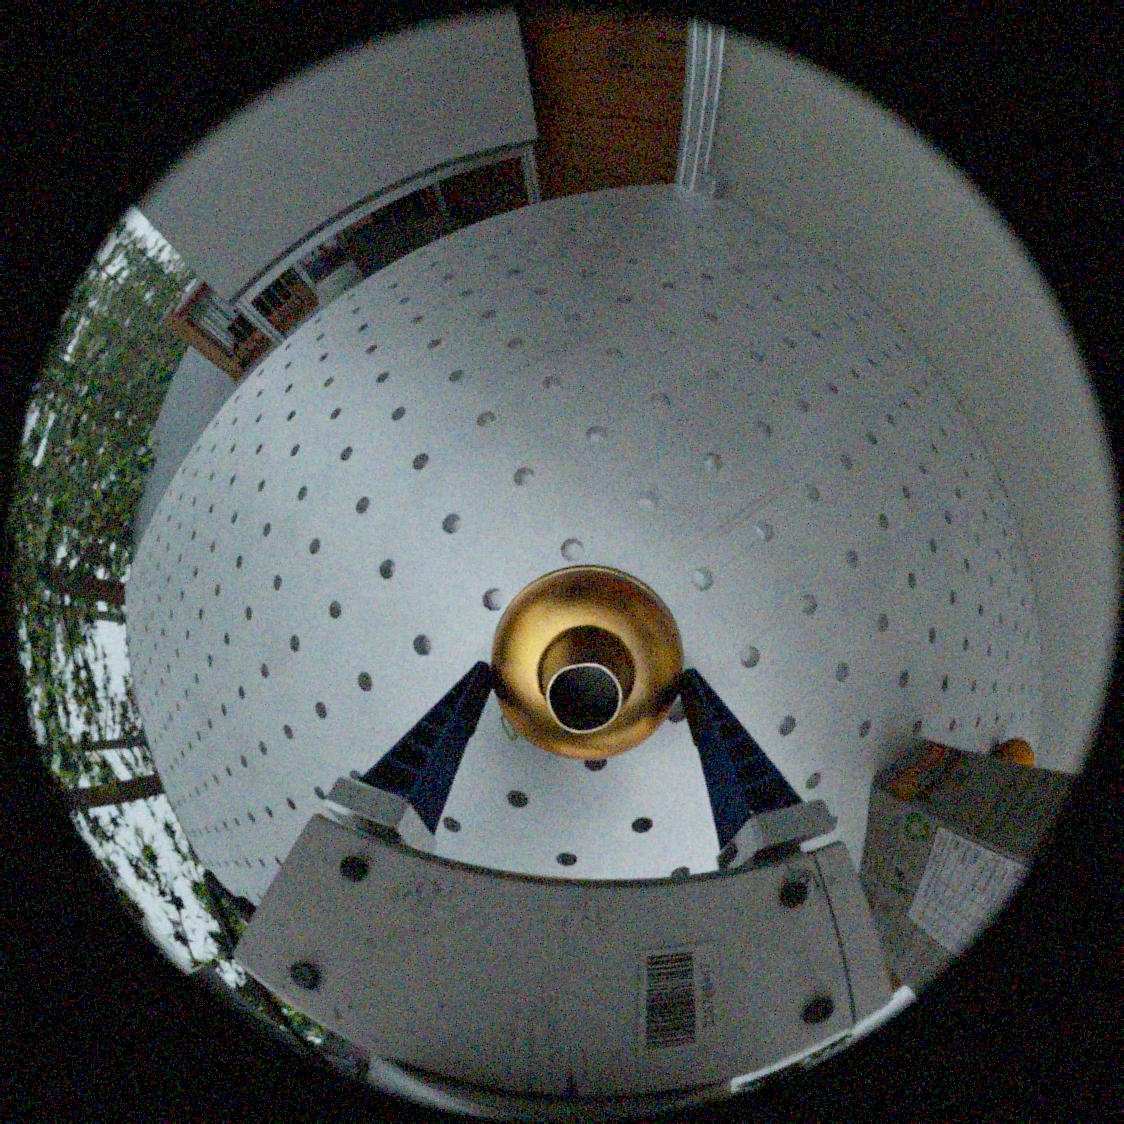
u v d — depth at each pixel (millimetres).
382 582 175
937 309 121
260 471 206
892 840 85
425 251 249
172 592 201
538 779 149
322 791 160
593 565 163
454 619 168
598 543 169
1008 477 127
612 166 478
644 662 120
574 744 117
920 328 161
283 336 681
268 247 367
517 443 183
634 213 238
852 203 111
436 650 165
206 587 193
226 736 165
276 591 182
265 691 169
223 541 199
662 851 134
